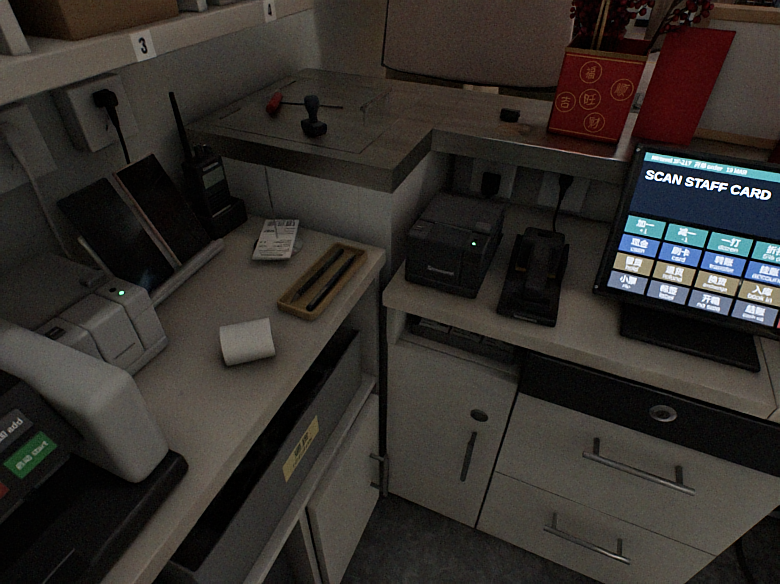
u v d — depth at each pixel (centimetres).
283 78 106.3
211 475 45.6
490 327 71.3
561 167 76.3
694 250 63.1
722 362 64.6
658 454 76.3
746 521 77.3
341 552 99.9
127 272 61.6
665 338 67.1
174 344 58.9
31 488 34.3
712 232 62.4
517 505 102.6
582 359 67.8
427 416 96.1
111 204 60.8
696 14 333.0
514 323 71.1
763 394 61.2
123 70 70.0
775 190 60.0
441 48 114.5
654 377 64.6
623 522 90.9
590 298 75.8
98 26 34.8
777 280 60.3
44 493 41.0
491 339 87.1
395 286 77.6
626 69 69.6
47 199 64.7
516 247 78.0
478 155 80.7
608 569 103.2
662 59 73.7
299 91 96.1
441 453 102.4
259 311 63.7
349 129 80.5
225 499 69.4
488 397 84.9
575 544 102.6
